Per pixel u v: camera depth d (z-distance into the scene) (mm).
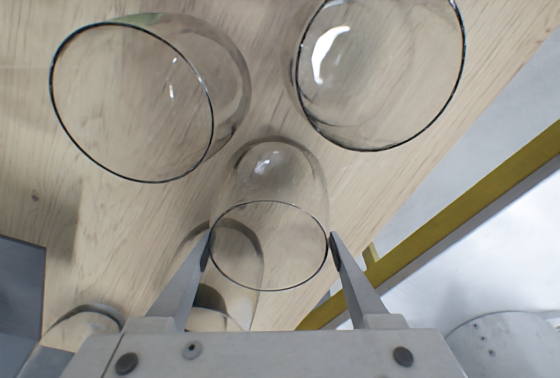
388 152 243
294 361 84
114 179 255
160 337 90
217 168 250
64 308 343
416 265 303
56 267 309
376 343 91
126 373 79
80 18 192
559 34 966
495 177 287
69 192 261
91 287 325
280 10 191
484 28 196
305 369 82
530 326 318
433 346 91
